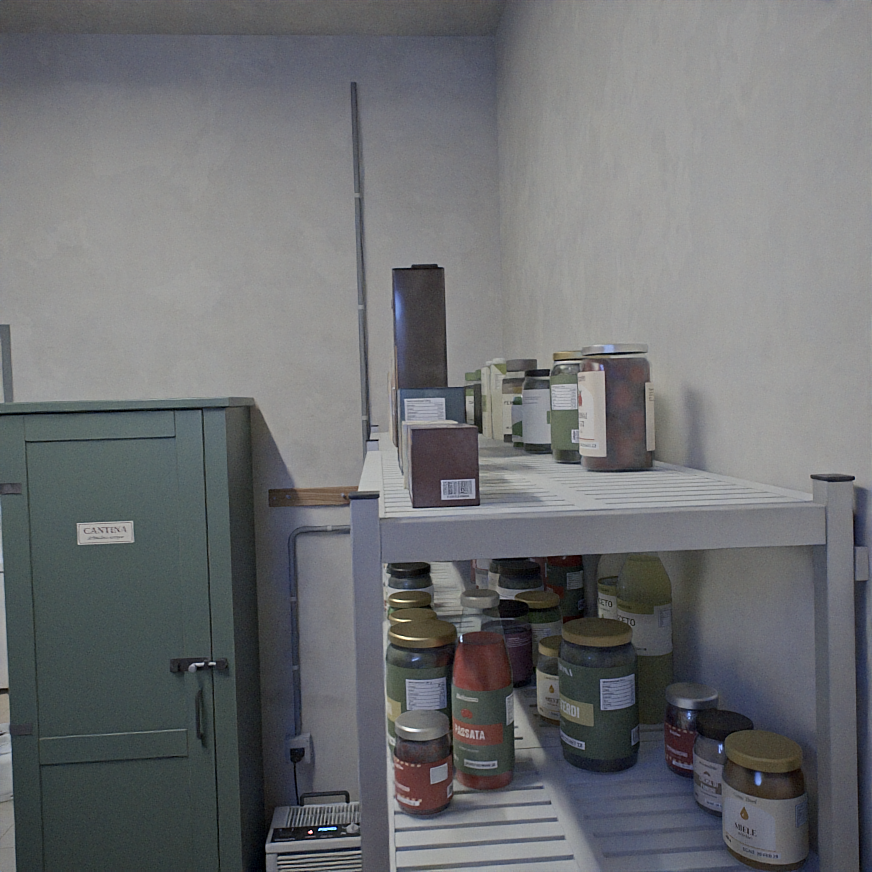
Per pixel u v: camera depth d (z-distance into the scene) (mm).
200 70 2626
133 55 2610
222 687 2259
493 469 1154
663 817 875
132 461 2227
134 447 2226
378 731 690
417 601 1353
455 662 959
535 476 1032
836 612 717
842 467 751
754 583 937
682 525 706
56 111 2598
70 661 2232
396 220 2689
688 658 1148
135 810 2259
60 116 2599
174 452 2234
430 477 761
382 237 2687
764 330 893
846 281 736
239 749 2291
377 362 2700
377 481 1031
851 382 733
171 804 2266
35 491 2210
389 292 2695
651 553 1291
